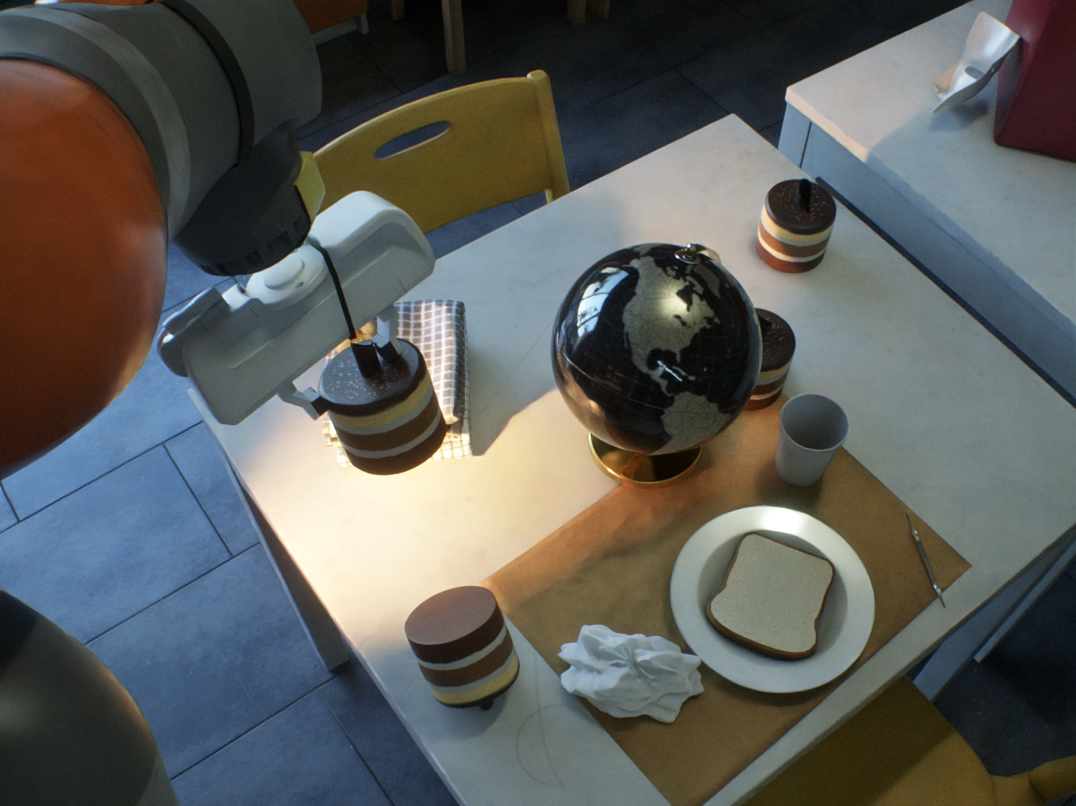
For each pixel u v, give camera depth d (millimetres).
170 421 2051
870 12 2824
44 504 1945
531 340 1226
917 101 1478
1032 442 1173
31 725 332
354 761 1715
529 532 1095
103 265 286
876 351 1234
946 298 1281
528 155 1518
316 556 1073
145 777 369
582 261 1292
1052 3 1239
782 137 1553
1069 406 1201
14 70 312
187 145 487
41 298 267
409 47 2674
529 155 1518
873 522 1113
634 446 998
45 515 1933
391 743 1733
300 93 604
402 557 1075
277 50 572
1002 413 1193
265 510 1099
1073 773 1172
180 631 1822
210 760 1705
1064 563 1509
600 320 948
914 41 1553
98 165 293
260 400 769
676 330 931
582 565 1077
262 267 713
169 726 1732
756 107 2588
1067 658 1843
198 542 1915
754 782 965
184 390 2091
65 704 345
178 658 1796
